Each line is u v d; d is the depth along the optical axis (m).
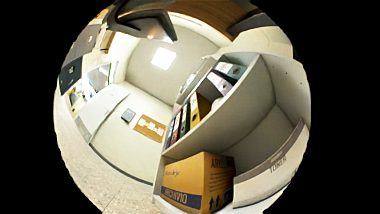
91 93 3.100
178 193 0.159
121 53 1.203
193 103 0.451
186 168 0.237
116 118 1.409
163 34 0.252
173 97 2.808
